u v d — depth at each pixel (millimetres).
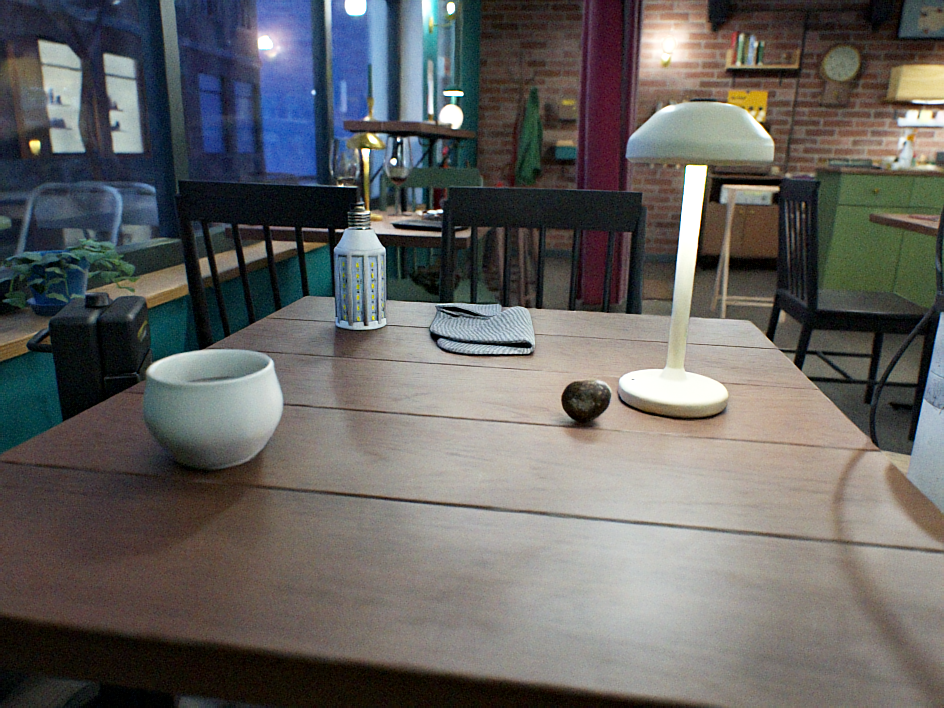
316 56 2973
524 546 377
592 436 526
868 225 3892
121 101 18265
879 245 3910
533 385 637
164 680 307
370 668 289
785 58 5911
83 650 309
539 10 6092
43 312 1351
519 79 6267
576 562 364
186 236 1388
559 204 1377
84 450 480
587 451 499
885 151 5984
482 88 6333
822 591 345
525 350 732
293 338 772
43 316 1354
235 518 398
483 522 400
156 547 367
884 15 5624
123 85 18144
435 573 351
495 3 6133
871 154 6006
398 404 581
